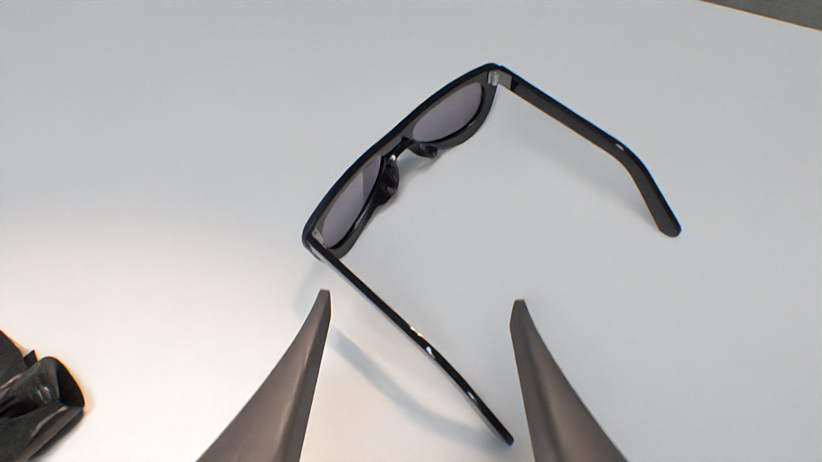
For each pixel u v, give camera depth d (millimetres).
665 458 227
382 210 303
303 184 317
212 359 268
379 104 344
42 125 363
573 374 248
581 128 268
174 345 274
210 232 306
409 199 305
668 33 351
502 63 352
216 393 259
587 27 361
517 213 294
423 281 279
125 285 294
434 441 239
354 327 270
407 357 259
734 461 224
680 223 282
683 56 340
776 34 342
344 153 326
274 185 319
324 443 243
